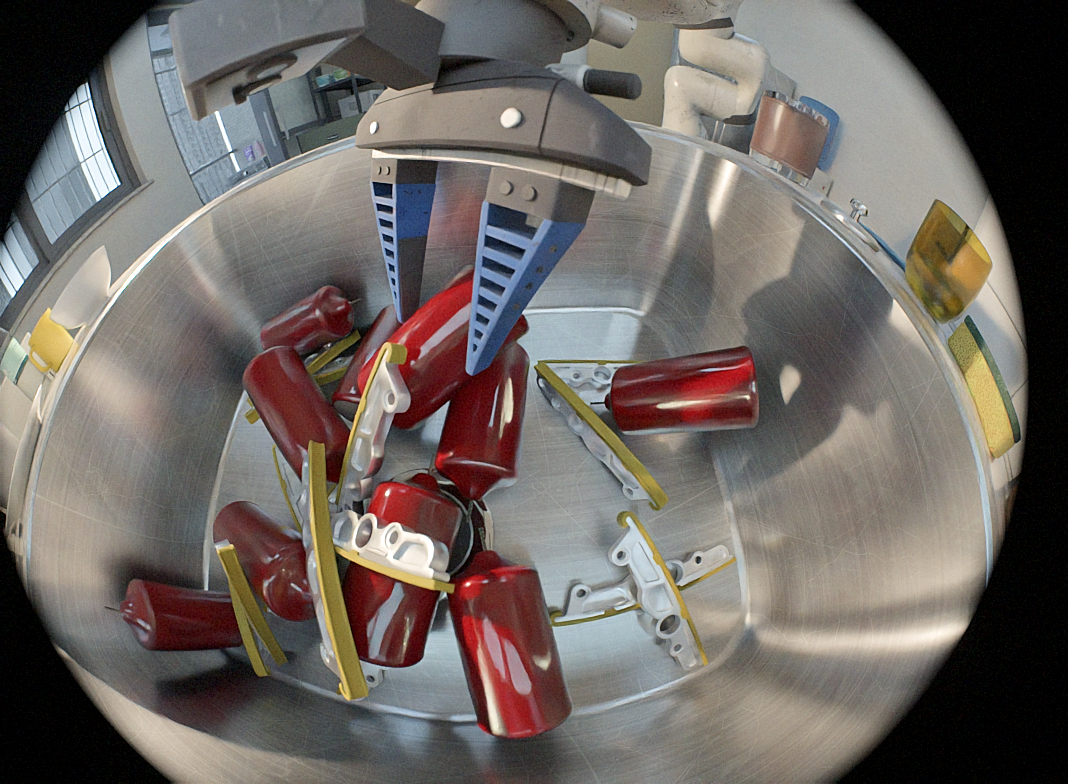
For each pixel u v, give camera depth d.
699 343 0.205
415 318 0.141
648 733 0.060
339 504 0.149
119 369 0.086
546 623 0.108
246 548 0.097
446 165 0.161
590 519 0.169
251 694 0.060
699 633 0.115
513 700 0.077
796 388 0.113
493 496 0.180
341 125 1.250
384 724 0.080
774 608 0.095
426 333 0.135
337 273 0.219
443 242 0.210
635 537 0.136
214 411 0.189
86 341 0.056
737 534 0.148
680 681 0.097
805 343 0.104
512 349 0.188
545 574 0.151
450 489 0.182
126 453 0.086
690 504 0.167
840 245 0.068
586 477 0.185
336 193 0.163
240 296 0.207
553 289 0.255
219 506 0.165
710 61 0.176
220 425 0.195
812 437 0.100
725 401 0.129
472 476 0.149
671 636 0.109
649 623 0.126
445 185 0.173
